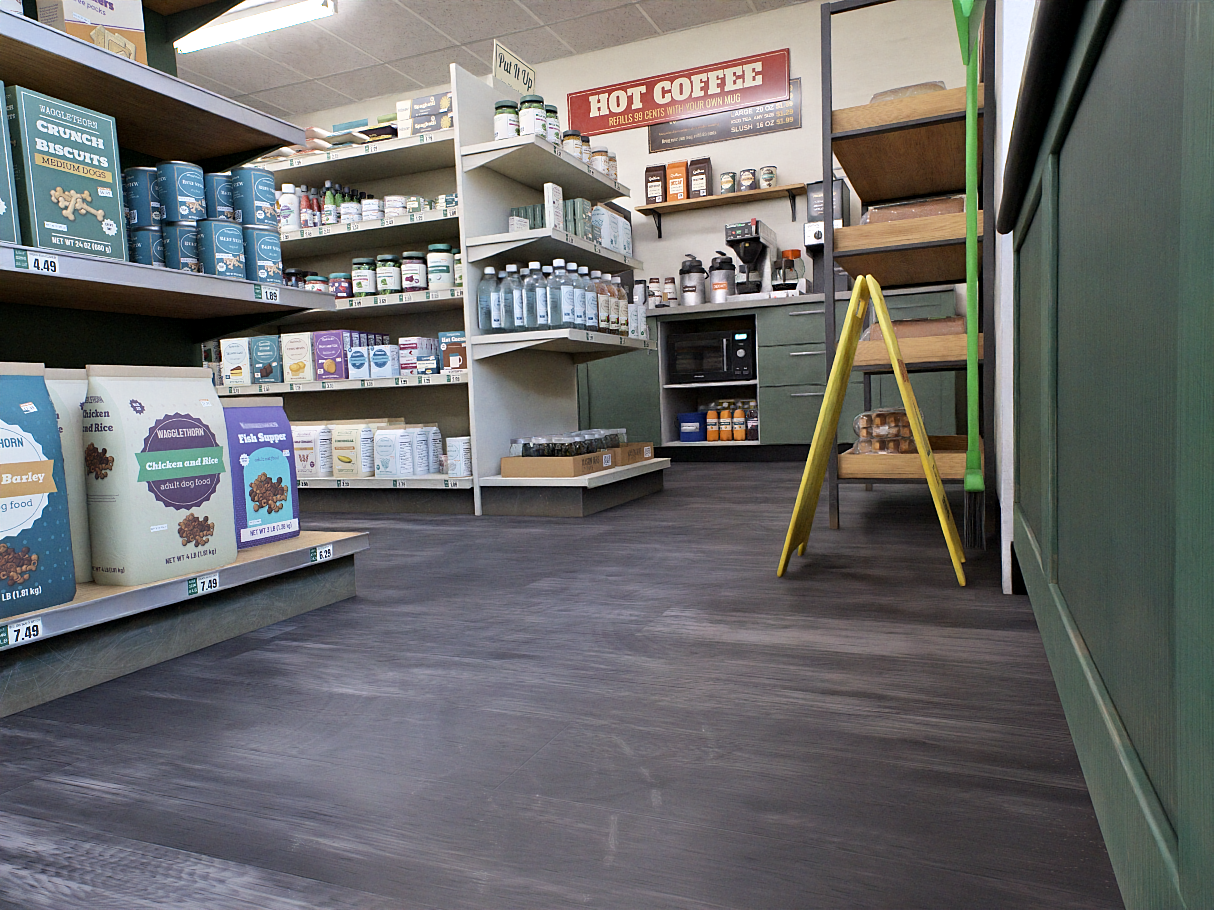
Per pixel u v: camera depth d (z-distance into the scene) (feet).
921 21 15.752
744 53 17.061
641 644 4.247
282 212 10.641
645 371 15.906
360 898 2.161
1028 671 3.649
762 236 15.630
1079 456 2.089
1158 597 1.249
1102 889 2.089
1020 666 3.716
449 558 6.874
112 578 4.166
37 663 3.752
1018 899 2.055
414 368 10.083
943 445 9.909
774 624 4.519
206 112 4.940
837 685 3.552
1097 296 1.791
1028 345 3.749
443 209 9.624
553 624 4.698
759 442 15.195
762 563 6.154
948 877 2.152
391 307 10.428
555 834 2.427
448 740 3.136
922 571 5.686
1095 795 1.720
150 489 4.220
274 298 5.080
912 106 7.122
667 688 3.592
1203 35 0.908
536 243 9.254
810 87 16.612
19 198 3.859
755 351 15.541
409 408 11.322
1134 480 1.412
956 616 4.549
